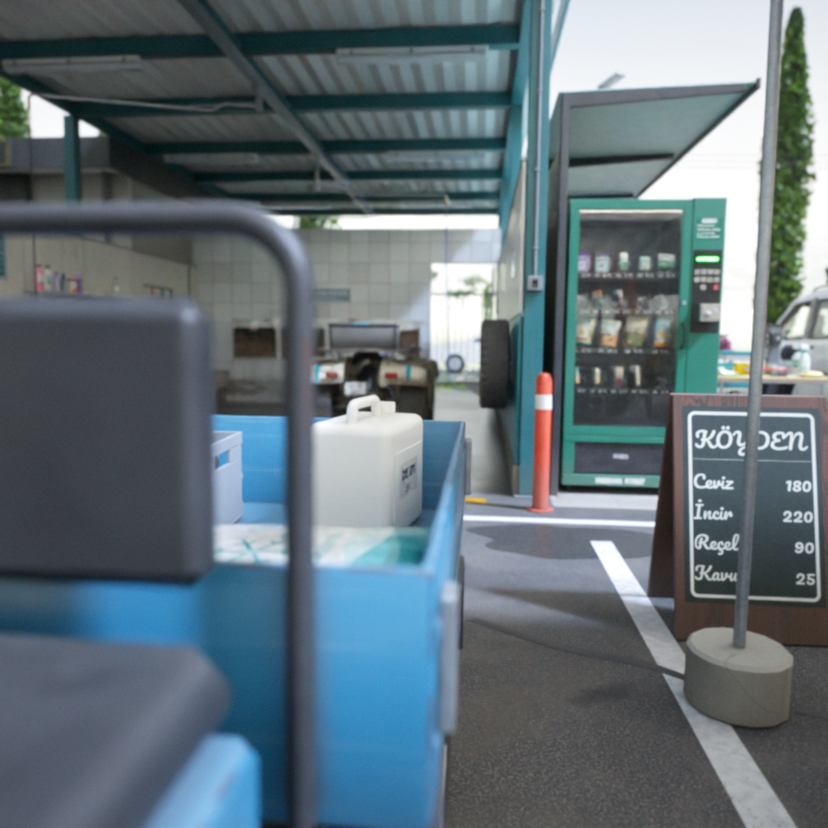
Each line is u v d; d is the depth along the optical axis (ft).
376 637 2.068
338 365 20.535
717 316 13.164
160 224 1.898
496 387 14.399
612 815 4.495
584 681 6.298
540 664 6.624
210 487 1.826
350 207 42.575
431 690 2.082
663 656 6.811
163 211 1.889
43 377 1.772
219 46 17.421
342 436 4.783
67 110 23.294
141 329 1.735
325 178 33.078
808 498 7.239
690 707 5.852
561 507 12.987
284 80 21.713
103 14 17.294
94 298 1.803
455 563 3.918
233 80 21.824
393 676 2.076
